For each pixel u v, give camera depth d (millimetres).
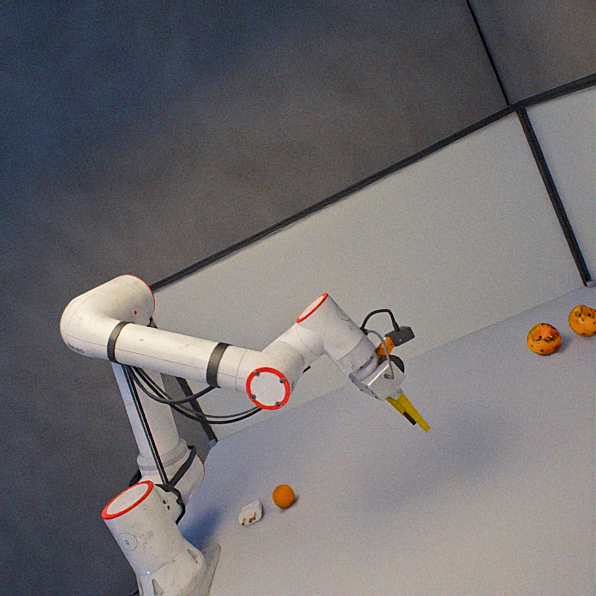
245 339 1831
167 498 1190
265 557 1161
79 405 2329
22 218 2166
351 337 1010
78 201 2127
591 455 989
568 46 1326
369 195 1690
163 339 1005
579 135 1322
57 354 2285
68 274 2200
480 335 1708
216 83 1977
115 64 1998
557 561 815
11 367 2320
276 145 2004
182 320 1836
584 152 1337
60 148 2088
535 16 1425
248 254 1765
